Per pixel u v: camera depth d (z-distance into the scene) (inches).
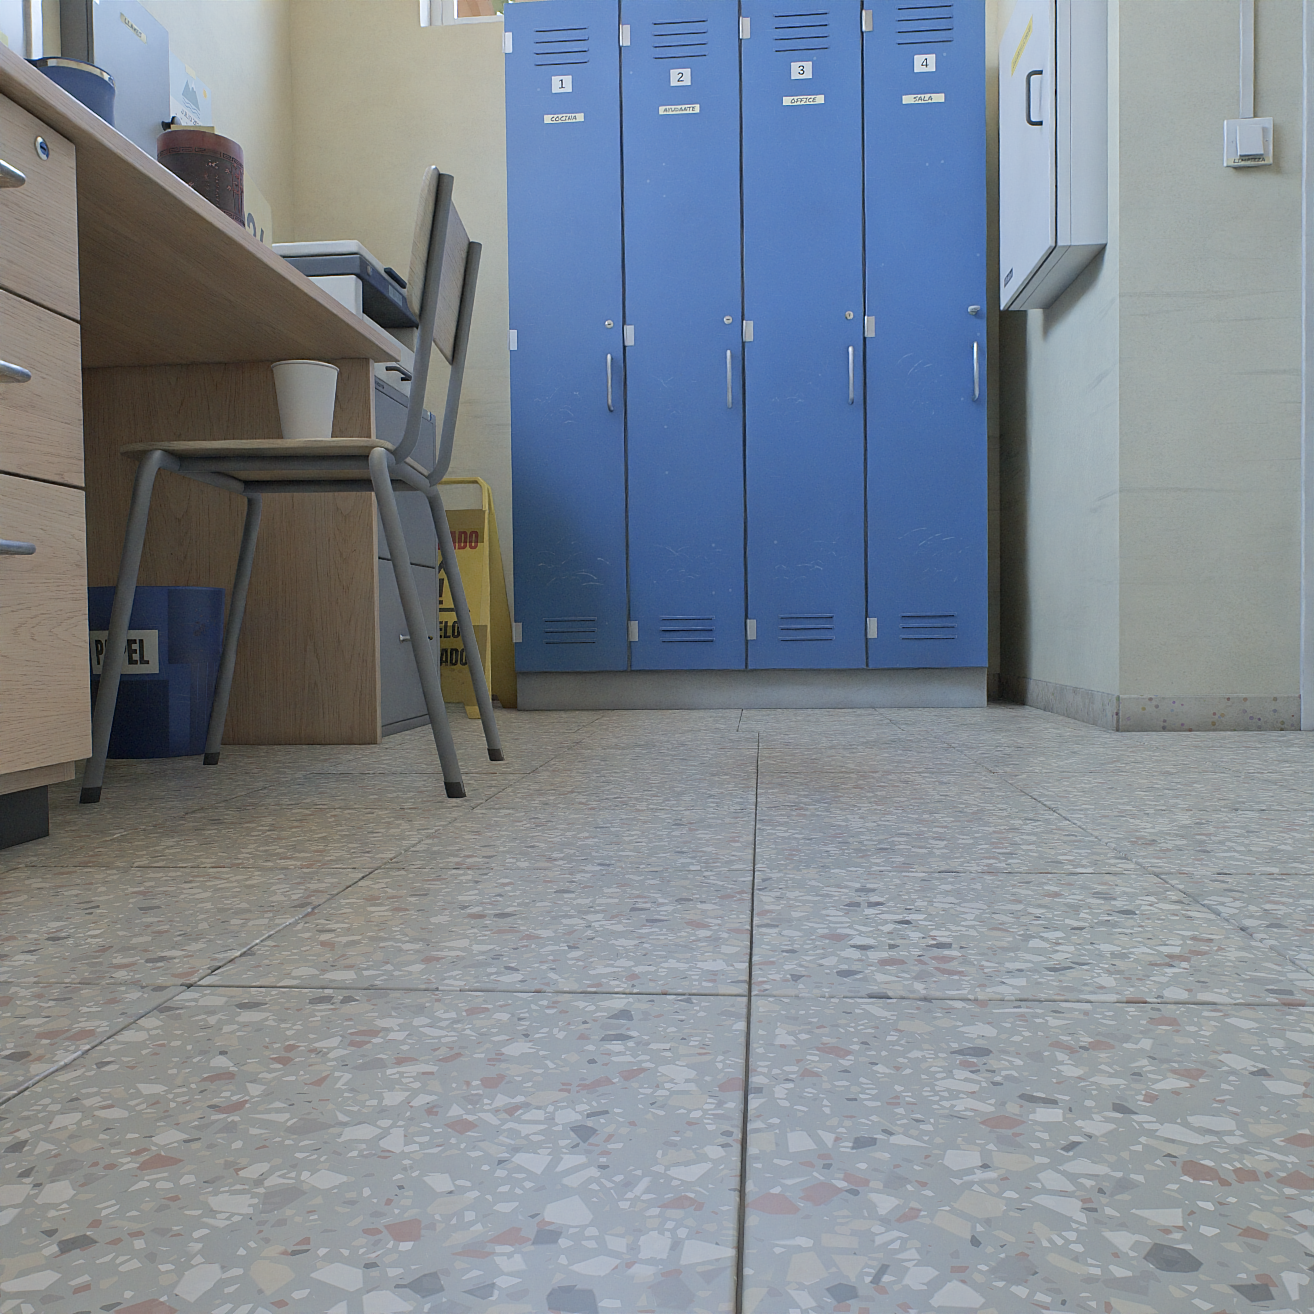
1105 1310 13.61
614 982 26.48
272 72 129.35
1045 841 43.07
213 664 78.80
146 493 55.64
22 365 42.42
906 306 110.84
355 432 82.94
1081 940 29.55
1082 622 95.74
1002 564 127.32
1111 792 55.24
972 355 110.42
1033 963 27.58
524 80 113.56
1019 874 37.47
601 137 113.04
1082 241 87.89
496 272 132.97
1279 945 28.83
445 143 133.05
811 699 114.35
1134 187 84.79
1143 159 84.67
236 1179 17.16
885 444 111.44
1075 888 35.39
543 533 114.80
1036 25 91.38
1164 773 62.01
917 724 94.73
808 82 111.03
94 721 55.83
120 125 93.41
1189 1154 17.60
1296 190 83.75
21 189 42.46
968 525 110.95
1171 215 84.61
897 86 110.27
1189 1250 14.90
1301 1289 14.00
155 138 98.83
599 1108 19.56
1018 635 119.72
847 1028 23.30
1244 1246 14.98
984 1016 23.93
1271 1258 14.69
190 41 110.68
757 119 111.59
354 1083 20.77
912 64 110.08
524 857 41.22
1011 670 123.26
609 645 114.54
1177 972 26.74
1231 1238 15.18
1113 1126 18.61
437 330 63.35
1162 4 84.20
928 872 38.02
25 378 40.42
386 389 90.49
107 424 84.65
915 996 25.24
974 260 110.12
